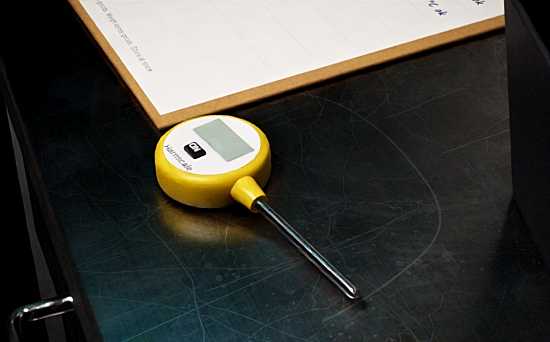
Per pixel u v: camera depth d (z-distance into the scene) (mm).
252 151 742
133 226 729
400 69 836
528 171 689
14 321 822
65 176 765
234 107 807
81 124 803
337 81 828
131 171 766
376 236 715
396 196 740
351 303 676
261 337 660
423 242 710
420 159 765
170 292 687
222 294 685
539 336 653
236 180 728
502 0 887
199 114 800
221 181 726
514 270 690
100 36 871
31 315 831
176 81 826
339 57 840
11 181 1244
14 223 1269
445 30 860
